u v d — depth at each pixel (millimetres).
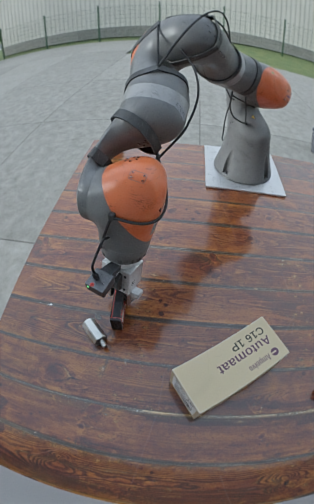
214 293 701
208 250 798
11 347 593
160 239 829
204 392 456
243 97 819
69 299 693
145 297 698
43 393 522
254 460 407
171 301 689
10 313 658
